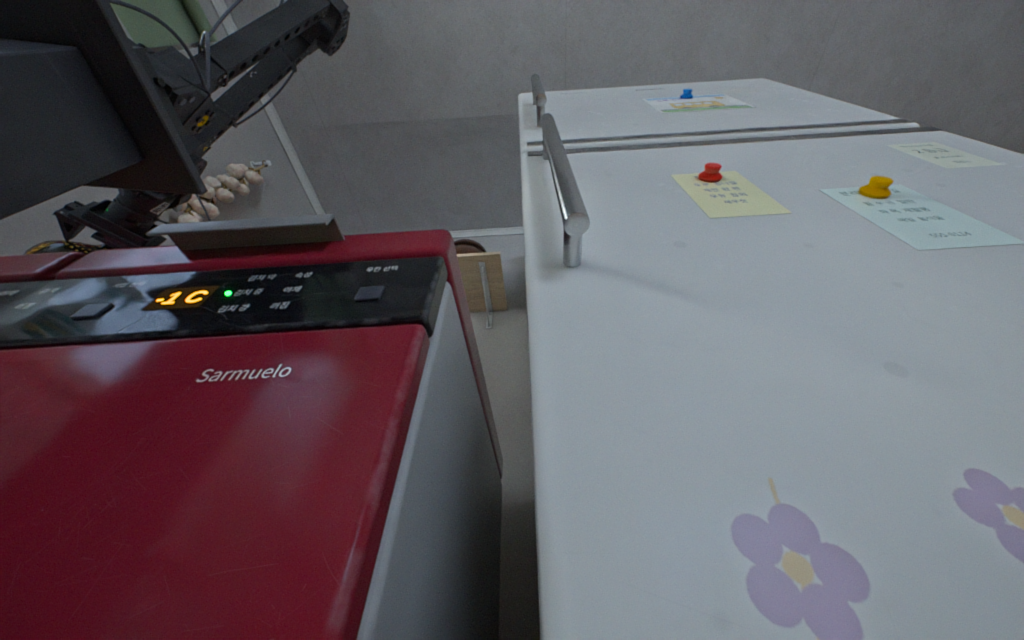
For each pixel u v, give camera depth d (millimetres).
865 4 1340
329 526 188
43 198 299
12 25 307
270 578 171
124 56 324
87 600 168
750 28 1373
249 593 167
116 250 433
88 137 329
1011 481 171
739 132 608
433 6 1291
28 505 203
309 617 160
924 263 305
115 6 922
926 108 1592
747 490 173
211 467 216
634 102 824
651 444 193
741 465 182
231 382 266
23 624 162
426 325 319
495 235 1890
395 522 224
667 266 319
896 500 167
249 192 1261
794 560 150
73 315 333
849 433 193
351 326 314
